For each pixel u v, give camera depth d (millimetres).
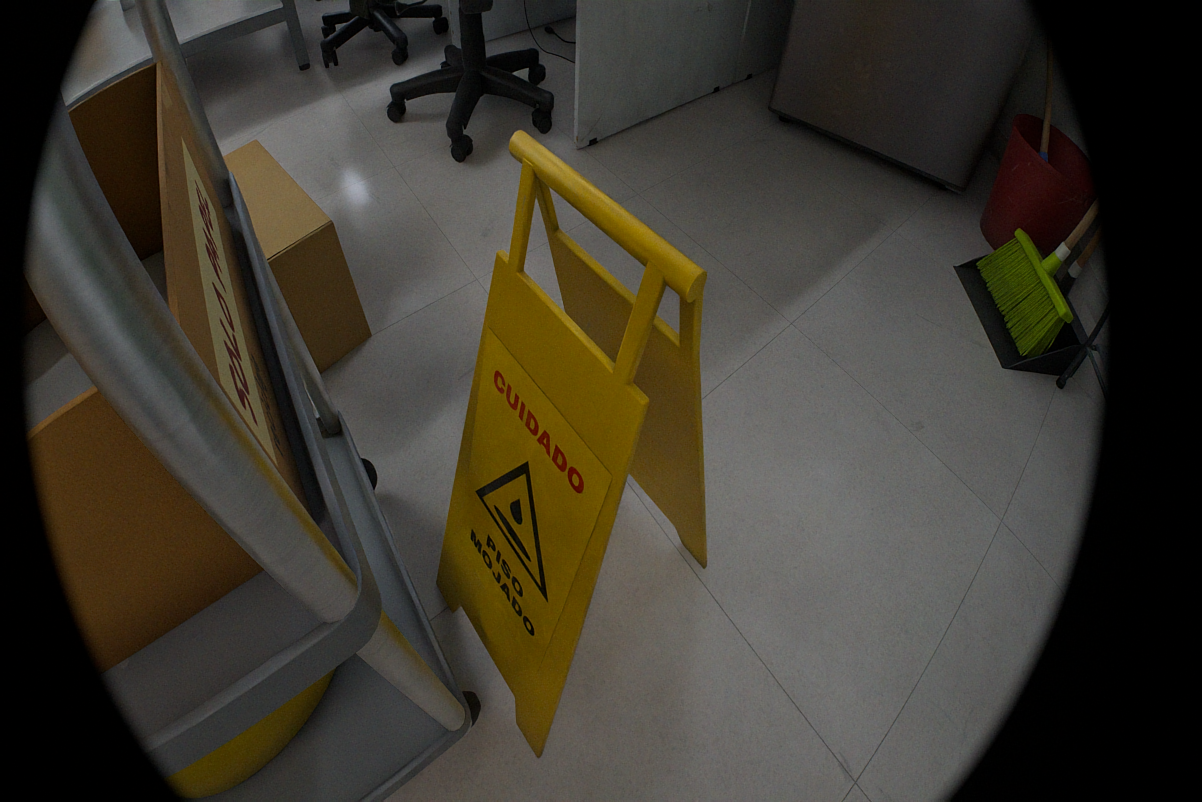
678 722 620
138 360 103
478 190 1337
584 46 1275
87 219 85
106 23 1832
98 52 1573
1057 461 837
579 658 669
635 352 301
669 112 1623
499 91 1502
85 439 152
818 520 789
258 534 156
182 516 198
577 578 413
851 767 575
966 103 1189
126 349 100
